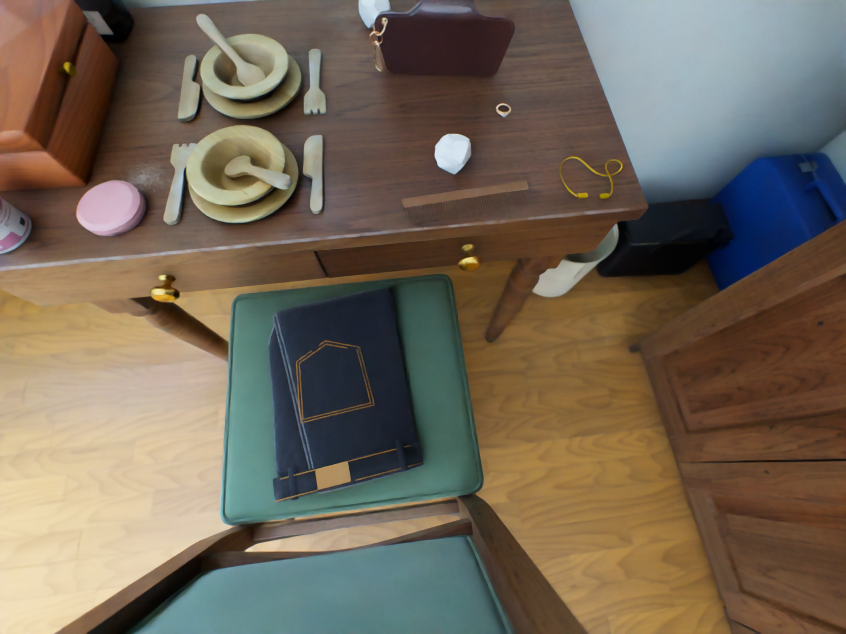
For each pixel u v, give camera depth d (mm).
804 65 871
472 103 547
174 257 466
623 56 798
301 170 502
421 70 557
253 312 744
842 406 615
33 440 1091
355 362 686
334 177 499
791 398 691
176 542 1008
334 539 1014
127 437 1097
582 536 1024
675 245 1112
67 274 472
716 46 802
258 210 465
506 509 1044
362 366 683
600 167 510
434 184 497
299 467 627
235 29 594
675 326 962
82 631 318
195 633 323
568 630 244
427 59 541
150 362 1173
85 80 497
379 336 702
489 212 483
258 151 484
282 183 428
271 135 477
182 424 1111
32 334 1200
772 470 740
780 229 1047
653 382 1072
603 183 500
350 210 481
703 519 937
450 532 499
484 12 615
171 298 523
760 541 785
